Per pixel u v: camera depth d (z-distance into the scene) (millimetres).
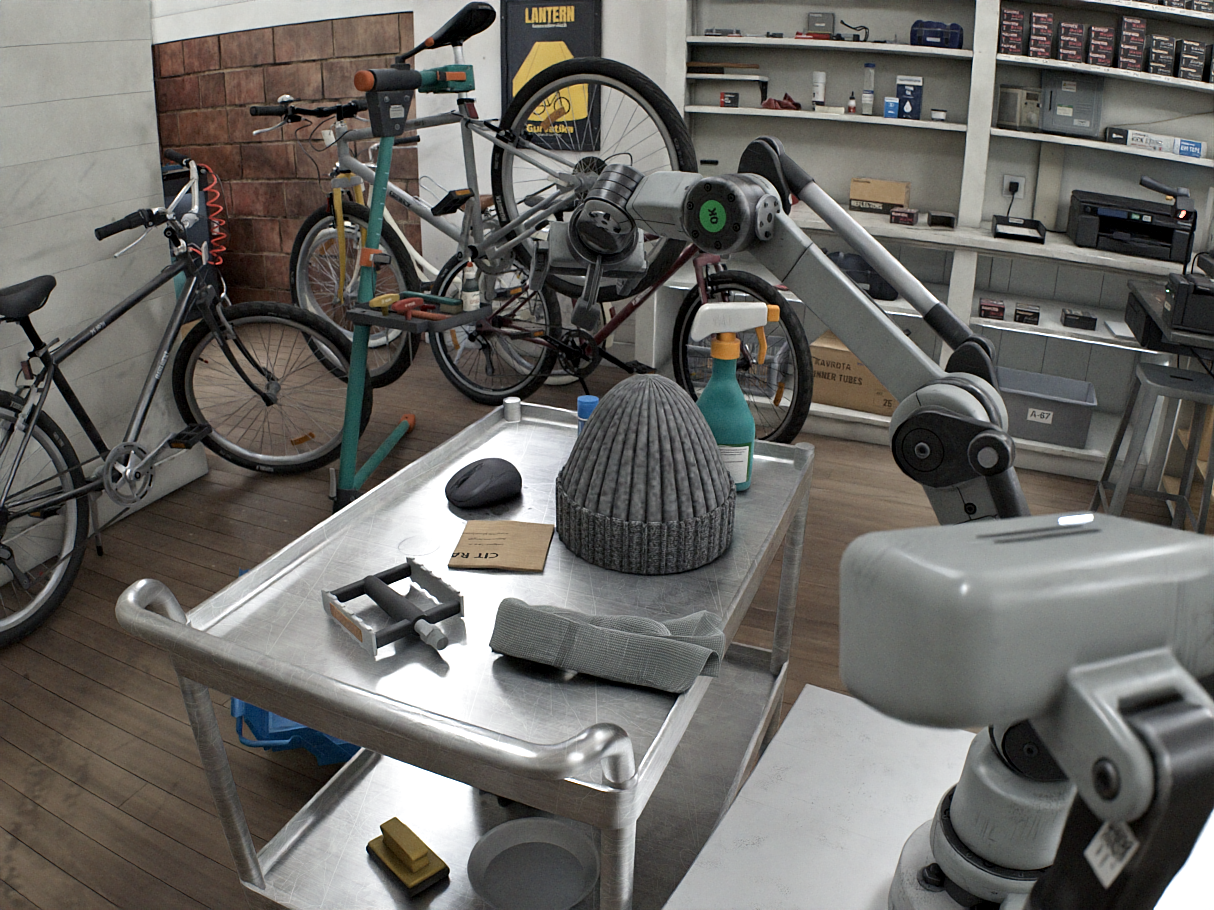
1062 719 184
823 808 732
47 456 2376
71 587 2176
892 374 550
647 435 867
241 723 1520
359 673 727
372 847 922
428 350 4378
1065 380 3220
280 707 691
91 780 1613
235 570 2404
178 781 1637
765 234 565
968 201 3092
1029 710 183
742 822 720
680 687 681
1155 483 2920
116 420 2602
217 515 2711
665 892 896
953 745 801
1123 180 3052
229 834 827
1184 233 2670
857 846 690
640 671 710
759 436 3366
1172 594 187
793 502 1010
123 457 2321
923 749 798
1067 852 188
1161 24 2766
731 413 1019
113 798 1574
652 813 1004
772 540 917
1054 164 3106
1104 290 3239
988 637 179
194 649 611
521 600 756
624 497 865
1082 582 183
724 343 991
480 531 953
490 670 736
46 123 2145
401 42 3945
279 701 688
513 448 1177
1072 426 3015
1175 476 2813
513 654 719
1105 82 2941
